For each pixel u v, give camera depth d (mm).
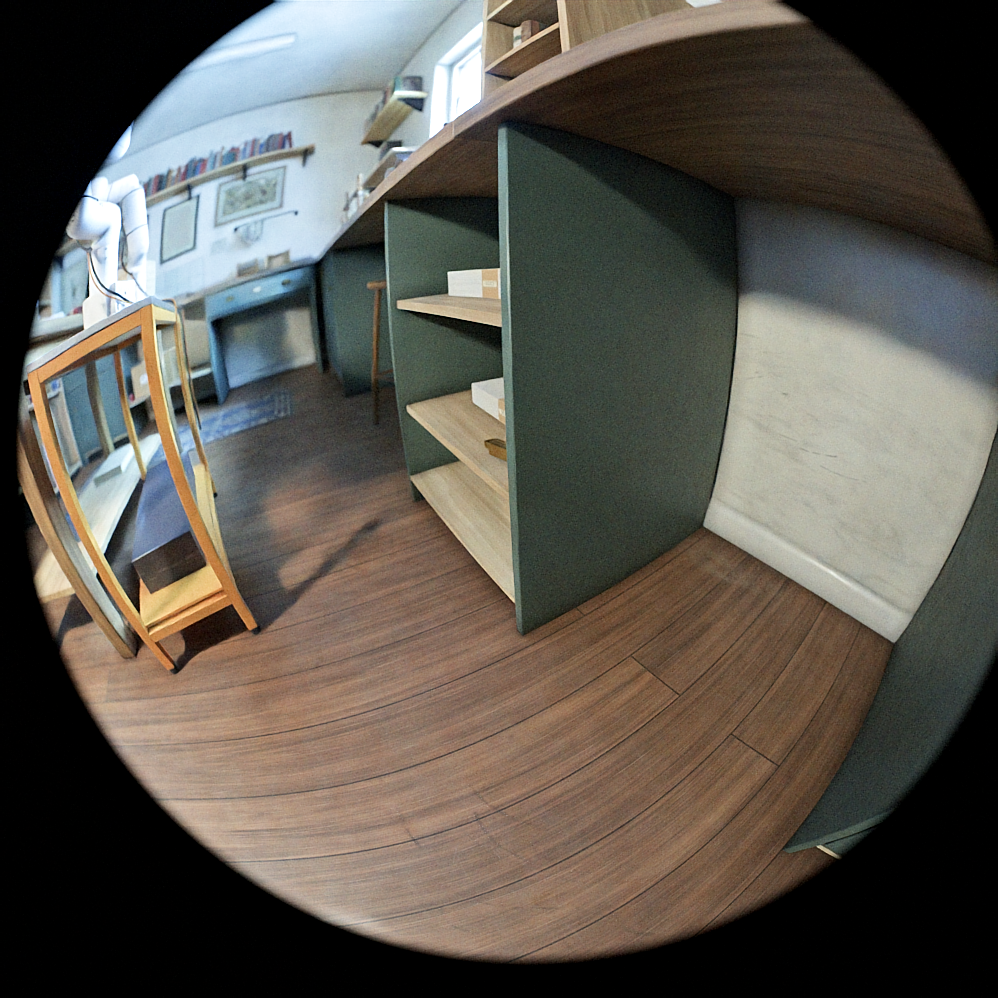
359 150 2458
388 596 823
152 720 293
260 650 612
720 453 949
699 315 696
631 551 840
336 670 616
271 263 2443
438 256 939
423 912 167
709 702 542
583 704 581
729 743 446
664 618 752
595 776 440
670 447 781
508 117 349
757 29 75
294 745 426
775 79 132
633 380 647
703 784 382
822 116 153
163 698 366
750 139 296
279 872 150
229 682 502
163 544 522
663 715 537
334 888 166
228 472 1331
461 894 214
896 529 520
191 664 496
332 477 1306
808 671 532
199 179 1519
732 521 937
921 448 445
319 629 706
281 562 887
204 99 918
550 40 339
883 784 124
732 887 158
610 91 256
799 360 688
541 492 618
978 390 277
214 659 540
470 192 853
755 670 581
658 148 436
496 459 760
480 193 878
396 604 803
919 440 447
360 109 2209
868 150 161
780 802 285
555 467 616
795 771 333
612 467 694
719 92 199
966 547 279
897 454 506
